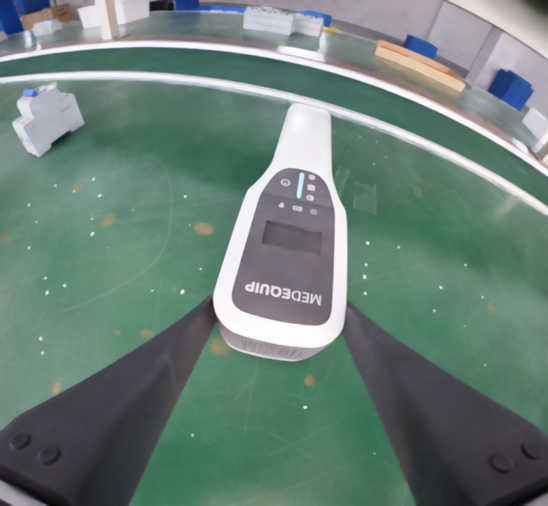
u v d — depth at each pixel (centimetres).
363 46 74.4
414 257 20.9
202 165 23.9
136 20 78.7
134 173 22.5
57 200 19.7
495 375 15.4
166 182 22.2
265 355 13.4
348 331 11.1
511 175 35.7
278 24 64.2
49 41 65.3
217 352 14.9
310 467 11.7
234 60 44.0
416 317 17.7
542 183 38.6
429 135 36.1
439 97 48.7
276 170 15.7
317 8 607.4
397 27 580.1
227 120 29.2
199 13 88.8
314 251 13.1
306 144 17.7
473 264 21.5
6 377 11.1
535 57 446.3
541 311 19.5
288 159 16.3
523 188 34.1
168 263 17.7
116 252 17.6
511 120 64.7
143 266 17.3
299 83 39.5
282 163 16.0
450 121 43.1
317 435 12.8
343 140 29.8
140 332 14.8
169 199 21.1
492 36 250.4
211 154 25.0
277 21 63.4
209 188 22.3
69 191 20.4
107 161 23.1
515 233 25.9
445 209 25.5
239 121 29.4
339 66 46.8
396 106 40.7
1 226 17.2
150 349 7.4
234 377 14.2
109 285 16.2
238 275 11.6
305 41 63.2
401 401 5.6
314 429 13.0
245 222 13.5
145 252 18.0
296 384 14.4
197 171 23.4
